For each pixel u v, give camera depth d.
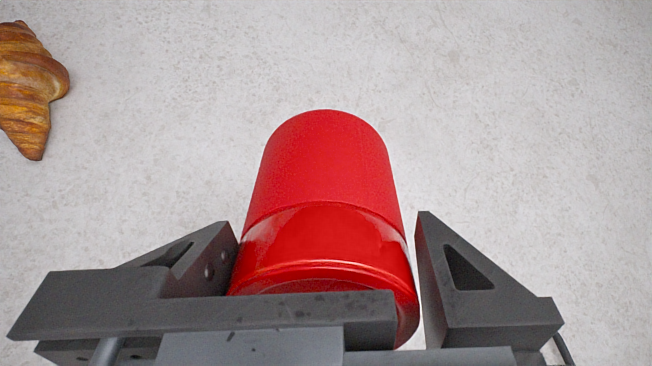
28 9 0.393
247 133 0.407
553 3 0.570
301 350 0.072
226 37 0.434
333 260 0.103
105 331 0.075
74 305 0.080
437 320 0.108
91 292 0.082
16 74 0.326
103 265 0.342
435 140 0.456
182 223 0.367
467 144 0.465
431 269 0.112
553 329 0.097
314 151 0.146
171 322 0.075
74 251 0.340
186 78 0.409
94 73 0.389
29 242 0.334
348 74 0.456
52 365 0.313
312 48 0.455
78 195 0.354
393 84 0.466
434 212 0.429
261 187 0.145
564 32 0.558
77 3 0.406
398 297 0.112
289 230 0.114
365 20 0.484
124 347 0.082
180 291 0.092
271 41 0.445
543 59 0.533
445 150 0.455
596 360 0.421
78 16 0.402
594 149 0.507
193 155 0.388
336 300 0.077
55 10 0.399
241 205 0.384
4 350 0.309
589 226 0.470
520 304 0.099
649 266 0.473
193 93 0.406
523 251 0.440
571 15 0.572
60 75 0.351
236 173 0.392
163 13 0.425
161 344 0.075
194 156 0.387
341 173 0.135
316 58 0.452
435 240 0.118
